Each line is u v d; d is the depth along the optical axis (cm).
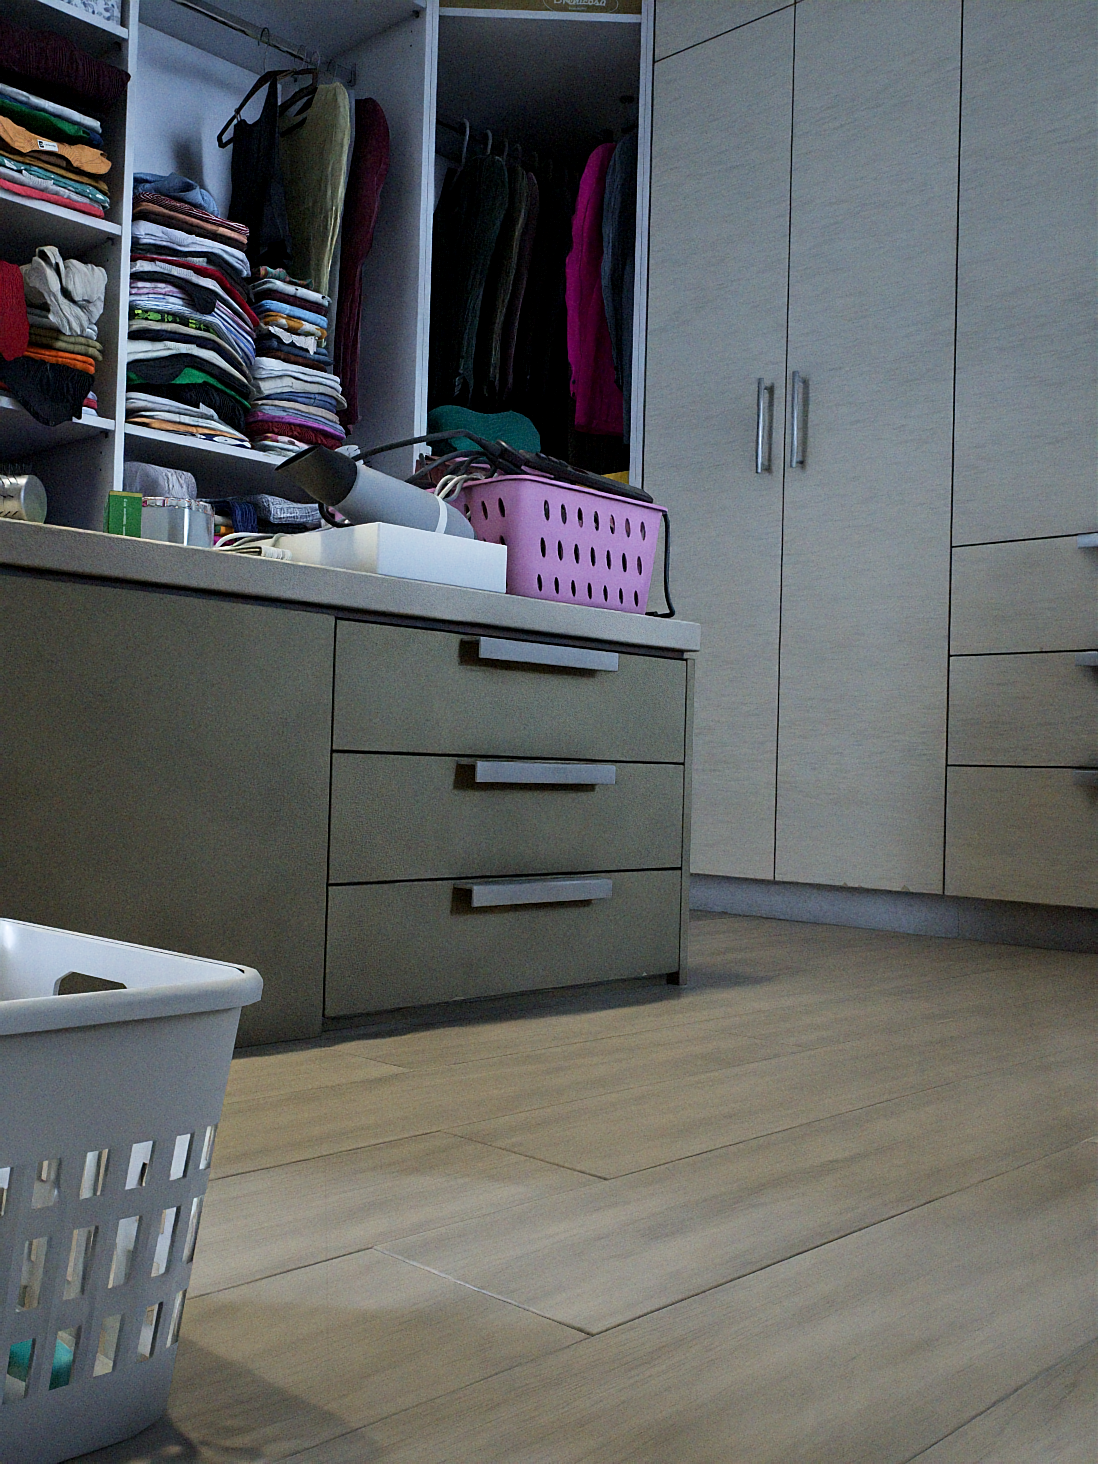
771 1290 80.3
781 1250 87.1
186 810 139.7
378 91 325.9
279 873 147.6
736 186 298.2
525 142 380.9
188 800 139.8
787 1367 69.9
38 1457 57.5
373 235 325.3
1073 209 247.2
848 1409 65.4
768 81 293.4
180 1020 60.0
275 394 287.7
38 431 264.0
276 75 300.4
